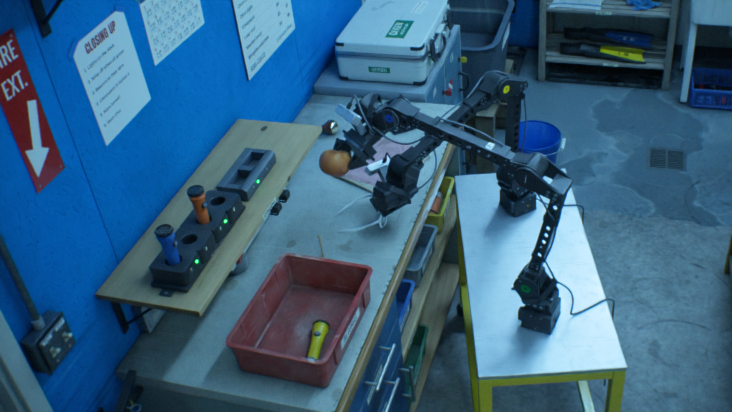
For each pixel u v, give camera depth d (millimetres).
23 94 1665
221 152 2455
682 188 3992
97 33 1883
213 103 2455
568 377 2222
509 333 2334
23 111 1670
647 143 4337
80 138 1865
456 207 3037
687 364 3087
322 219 2545
